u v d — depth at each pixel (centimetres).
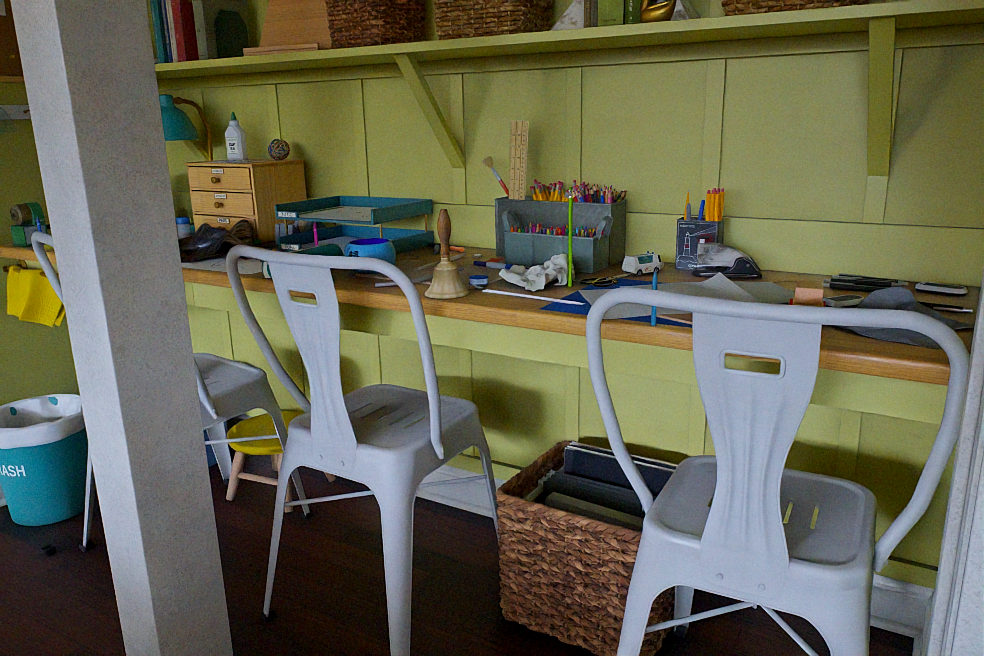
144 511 133.7
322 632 166.7
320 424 154.6
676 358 124.6
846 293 137.6
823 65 146.5
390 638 151.4
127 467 130.4
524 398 200.9
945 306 124.1
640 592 120.6
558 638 162.2
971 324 115.0
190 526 142.5
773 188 156.5
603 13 146.1
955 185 140.1
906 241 144.7
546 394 197.1
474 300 138.3
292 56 180.5
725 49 153.0
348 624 169.2
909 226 143.8
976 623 65.9
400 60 170.0
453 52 167.0
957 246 140.6
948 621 70.5
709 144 160.4
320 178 219.1
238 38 211.0
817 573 107.7
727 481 108.5
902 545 160.3
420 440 153.9
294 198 215.0
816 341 95.3
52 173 120.9
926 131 140.4
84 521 198.7
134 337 128.0
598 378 116.7
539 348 137.6
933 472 99.8
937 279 143.5
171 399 135.7
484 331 143.0
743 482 107.2
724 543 112.2
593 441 193.2
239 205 206.8
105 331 123.9
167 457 136.4
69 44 113.1
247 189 203.7
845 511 124.0
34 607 177.5
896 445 156.2
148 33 123.6
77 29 113.9
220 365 204.7
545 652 159.0
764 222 157.2
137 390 129.6
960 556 66.8
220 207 211.1
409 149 200.8
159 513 136.4
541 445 201.7
